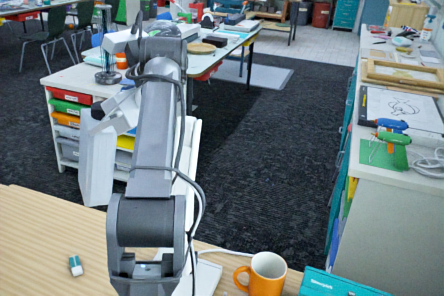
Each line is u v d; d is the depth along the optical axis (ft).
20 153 8.806
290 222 7.194
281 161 9.188
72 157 7.915
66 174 8.163
